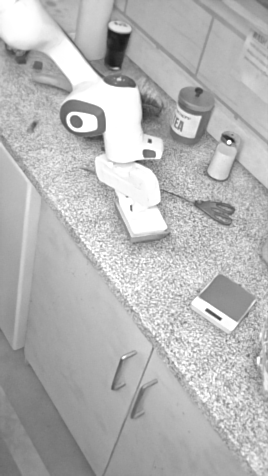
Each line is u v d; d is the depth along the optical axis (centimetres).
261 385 118.0
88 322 151.2
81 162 155.0
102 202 145.9
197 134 168.6
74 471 189.4
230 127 168.5
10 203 169.4
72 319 159.3
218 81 170.0
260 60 154.6
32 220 165.3
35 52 188.7
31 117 164.2
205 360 119.4
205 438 120.1
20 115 163.8
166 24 181.4
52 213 149.7
